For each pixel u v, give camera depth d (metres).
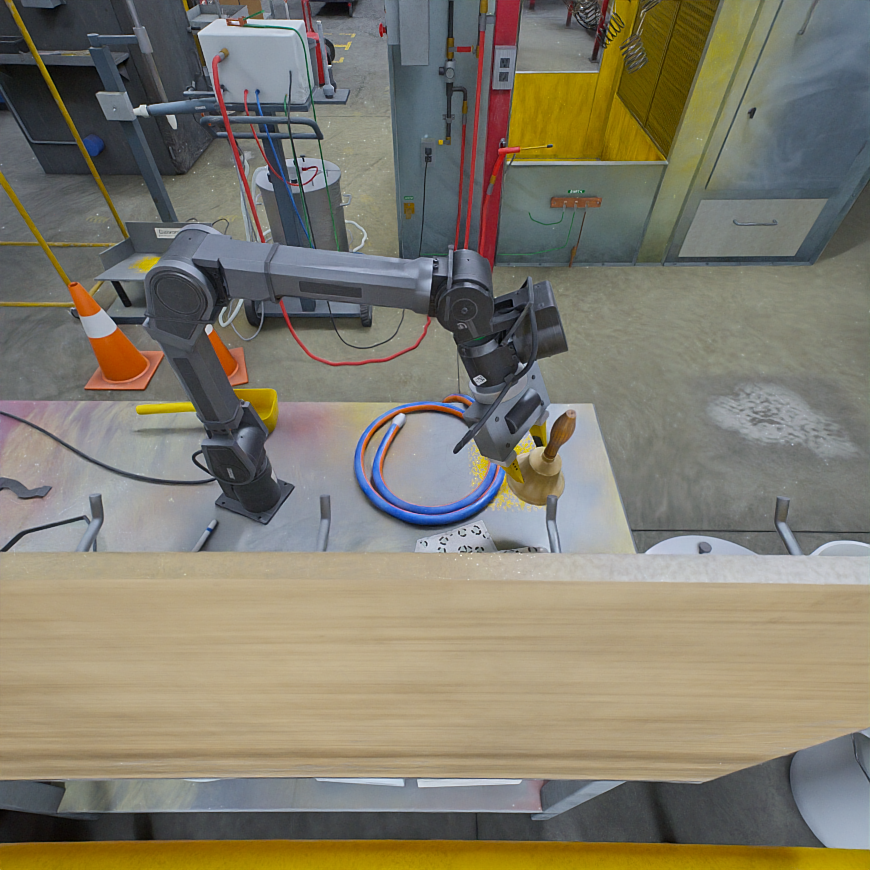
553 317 0.504
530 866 0.386
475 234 2.884
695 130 2.484
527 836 1.233
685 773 0.519
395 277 0.481
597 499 0.810
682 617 0.208
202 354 0.570
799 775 1.277
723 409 2.199
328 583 0.189
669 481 1.941
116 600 0.198
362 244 3.135
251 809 1.109
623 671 0.264
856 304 2.721
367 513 0.792
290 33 1.682
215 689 0.294
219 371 0.610
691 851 0.398
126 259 2.679
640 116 3.258
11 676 0.273
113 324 2.180
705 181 2.664
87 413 0.937
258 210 3.471
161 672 0.269
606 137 3.935
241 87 1.789
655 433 2.106
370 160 4.065
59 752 0.441
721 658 0.247
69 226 3.300
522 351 0.530
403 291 0.485
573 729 0.371
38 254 3.063
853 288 2.823
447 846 0.400
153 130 3.620
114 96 2.221
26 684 0.284
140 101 3.487
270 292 0.489
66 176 3.819
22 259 3.023
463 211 2.784
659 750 0.428
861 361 2.410
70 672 0.268
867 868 0.389
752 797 1.288
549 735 0.387
